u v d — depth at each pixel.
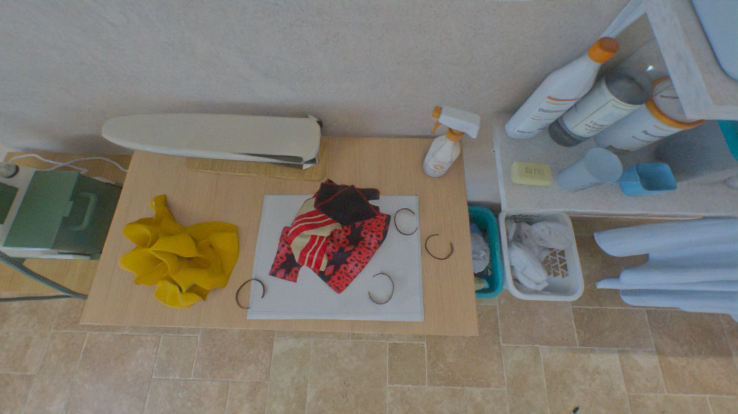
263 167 0.635
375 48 0.429
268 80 0.507
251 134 0.547
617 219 1.464
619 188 0.527
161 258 0.515
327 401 1.256
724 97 0.209
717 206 0.516
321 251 0.556
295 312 0.551
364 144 0.669
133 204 0.623
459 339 1.333
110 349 1.322
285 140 0.542
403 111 0.589
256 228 0.606
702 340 1.330
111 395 1.264
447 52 0.433
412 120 0.622
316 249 0.561
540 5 0.355
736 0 0.204
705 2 0.225
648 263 1.082
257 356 1.312
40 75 0.511
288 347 1.323
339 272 0.567
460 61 0.450
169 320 0.549
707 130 0.565
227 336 1.338
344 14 0.375
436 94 0.532
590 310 1.372
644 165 0.502
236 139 0.543
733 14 0.206
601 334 1.339
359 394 1.264
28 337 1.338
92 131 0.713
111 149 0.816
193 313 0.553
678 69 0.231
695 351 1.316
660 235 0.941
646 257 1.451
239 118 0.558
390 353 1.315
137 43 0.433
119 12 0.382
